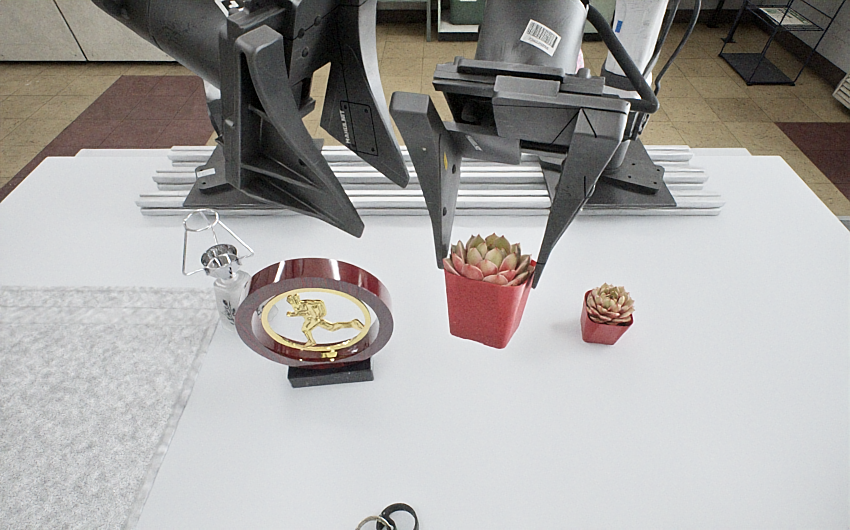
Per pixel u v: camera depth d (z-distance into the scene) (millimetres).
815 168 2363
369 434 497
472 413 512
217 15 237
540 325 594
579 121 197
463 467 472
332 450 485
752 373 544
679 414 510
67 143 2580
